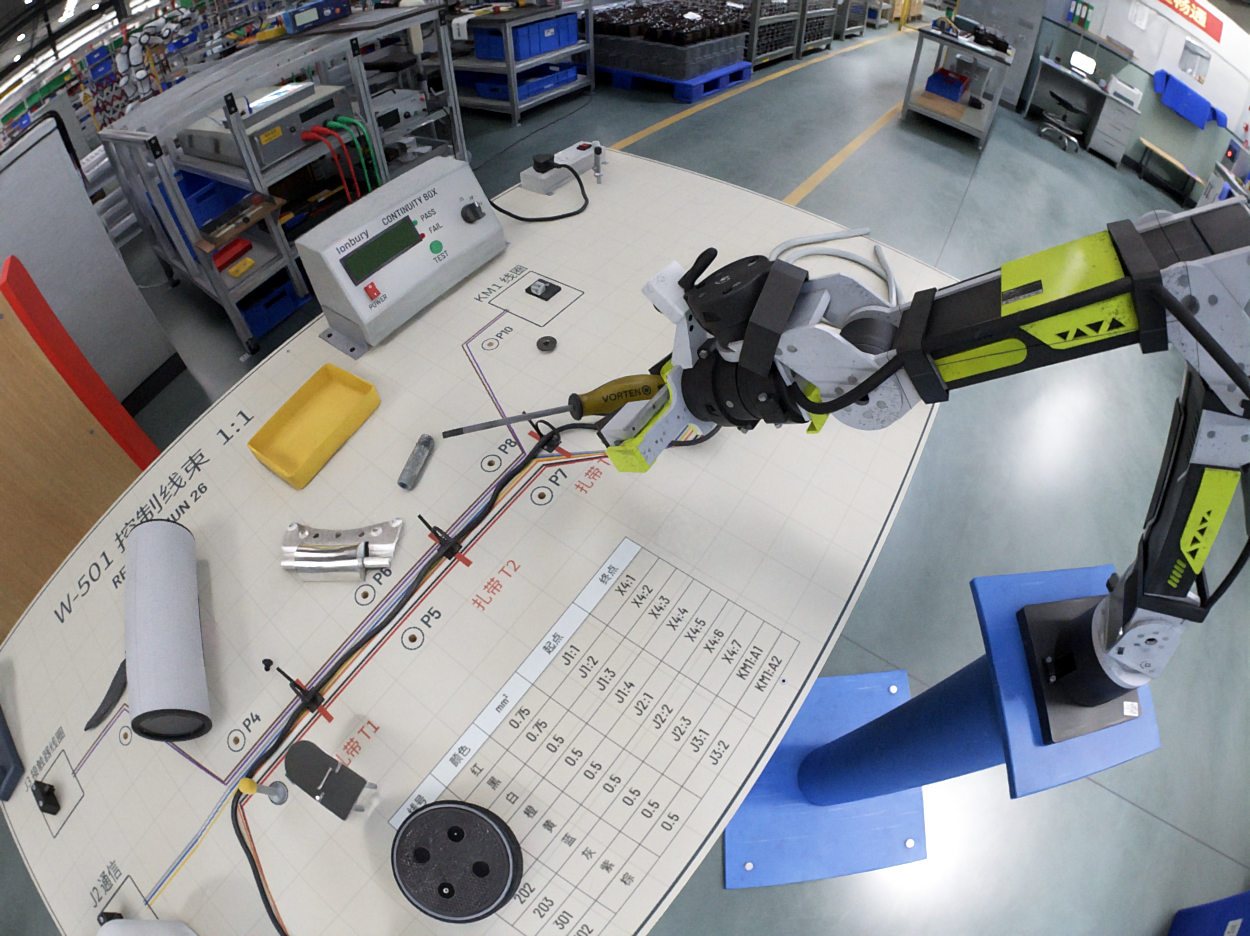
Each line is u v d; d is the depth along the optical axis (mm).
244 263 1865
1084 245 226
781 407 387
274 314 2041
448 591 519
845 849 1036
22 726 390
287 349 721
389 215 655
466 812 370
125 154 1526
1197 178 3254
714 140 2984
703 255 371
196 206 1821
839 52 4819
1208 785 929
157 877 333
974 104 3547
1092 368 1934
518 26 3078
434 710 455
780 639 489
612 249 824
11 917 650
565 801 413
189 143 1871
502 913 358
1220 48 2027
